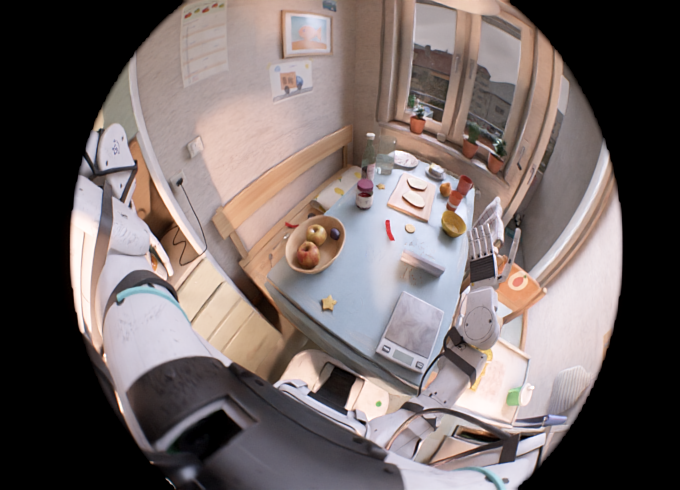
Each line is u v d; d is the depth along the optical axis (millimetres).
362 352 471
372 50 811
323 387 499
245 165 763
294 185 1154
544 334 693
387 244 685
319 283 593
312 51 642
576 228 483
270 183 898
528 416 364
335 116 1136
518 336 1029
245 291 1139
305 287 583
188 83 287
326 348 659
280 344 1130
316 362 755
